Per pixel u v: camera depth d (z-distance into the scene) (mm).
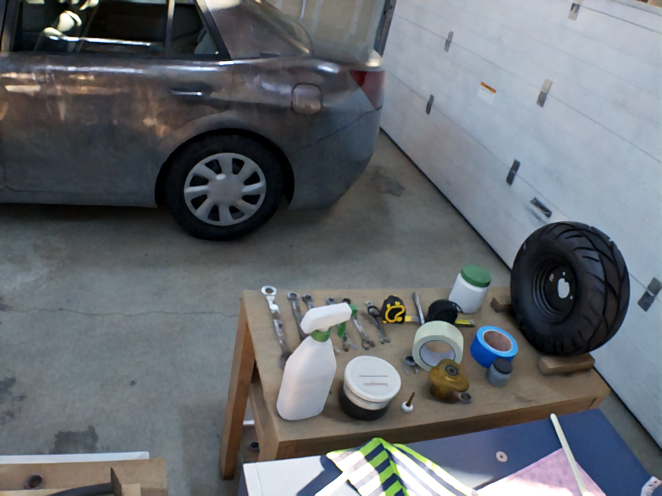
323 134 2545
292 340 1162
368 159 2889
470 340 1292
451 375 1060
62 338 1942
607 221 2425
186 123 2304
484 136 3419
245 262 2654
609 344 2384
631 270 2280
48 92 2036
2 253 2277
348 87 2499
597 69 2463
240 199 2659
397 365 1162
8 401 1632
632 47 2241
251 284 2511
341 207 3395
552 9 2753
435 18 4000
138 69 2121
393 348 1209
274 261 2716
